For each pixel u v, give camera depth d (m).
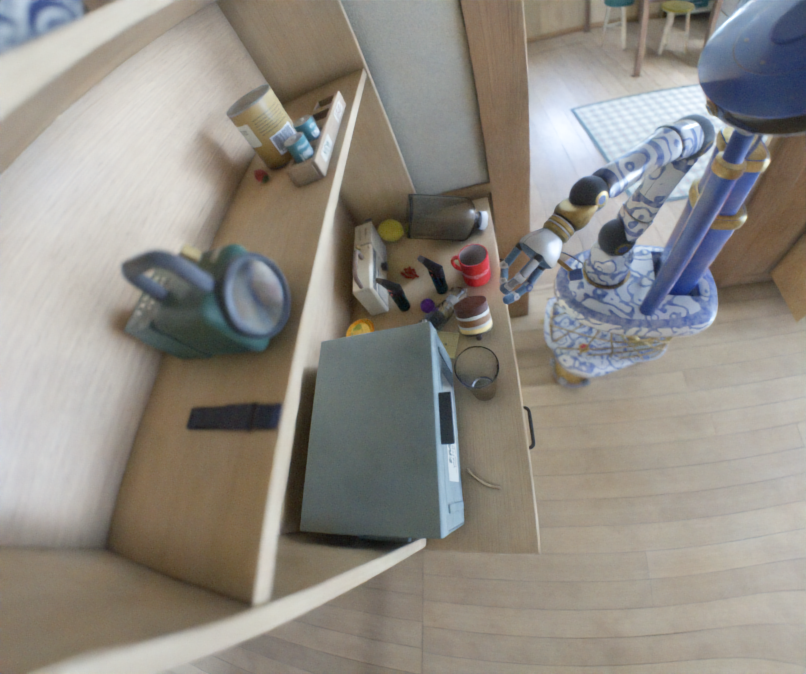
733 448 1.108
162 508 0.279
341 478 0.515
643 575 1.040
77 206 0.304
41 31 0.128
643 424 1.291
